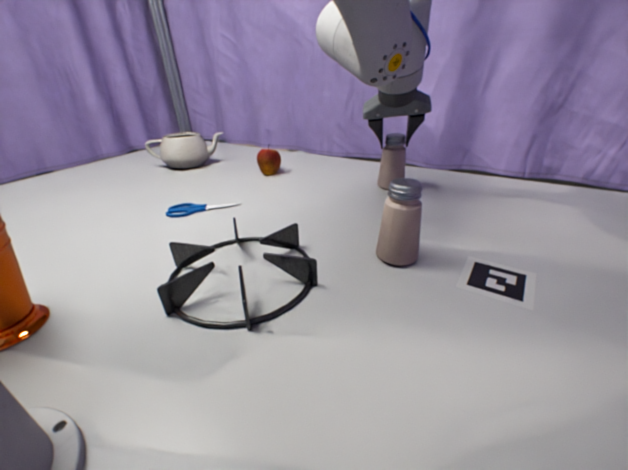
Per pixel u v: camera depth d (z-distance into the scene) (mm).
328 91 818
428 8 394
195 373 276
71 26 824
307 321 326
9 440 176
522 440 218
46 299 375
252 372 275
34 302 371
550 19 547
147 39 993
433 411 238
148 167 866
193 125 1160
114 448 224
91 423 241
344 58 390
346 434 226
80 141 907
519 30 581
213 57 970
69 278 412
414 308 337
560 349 283
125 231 526
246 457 215
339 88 802
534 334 299
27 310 328
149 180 763
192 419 240
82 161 921
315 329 316
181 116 1117
